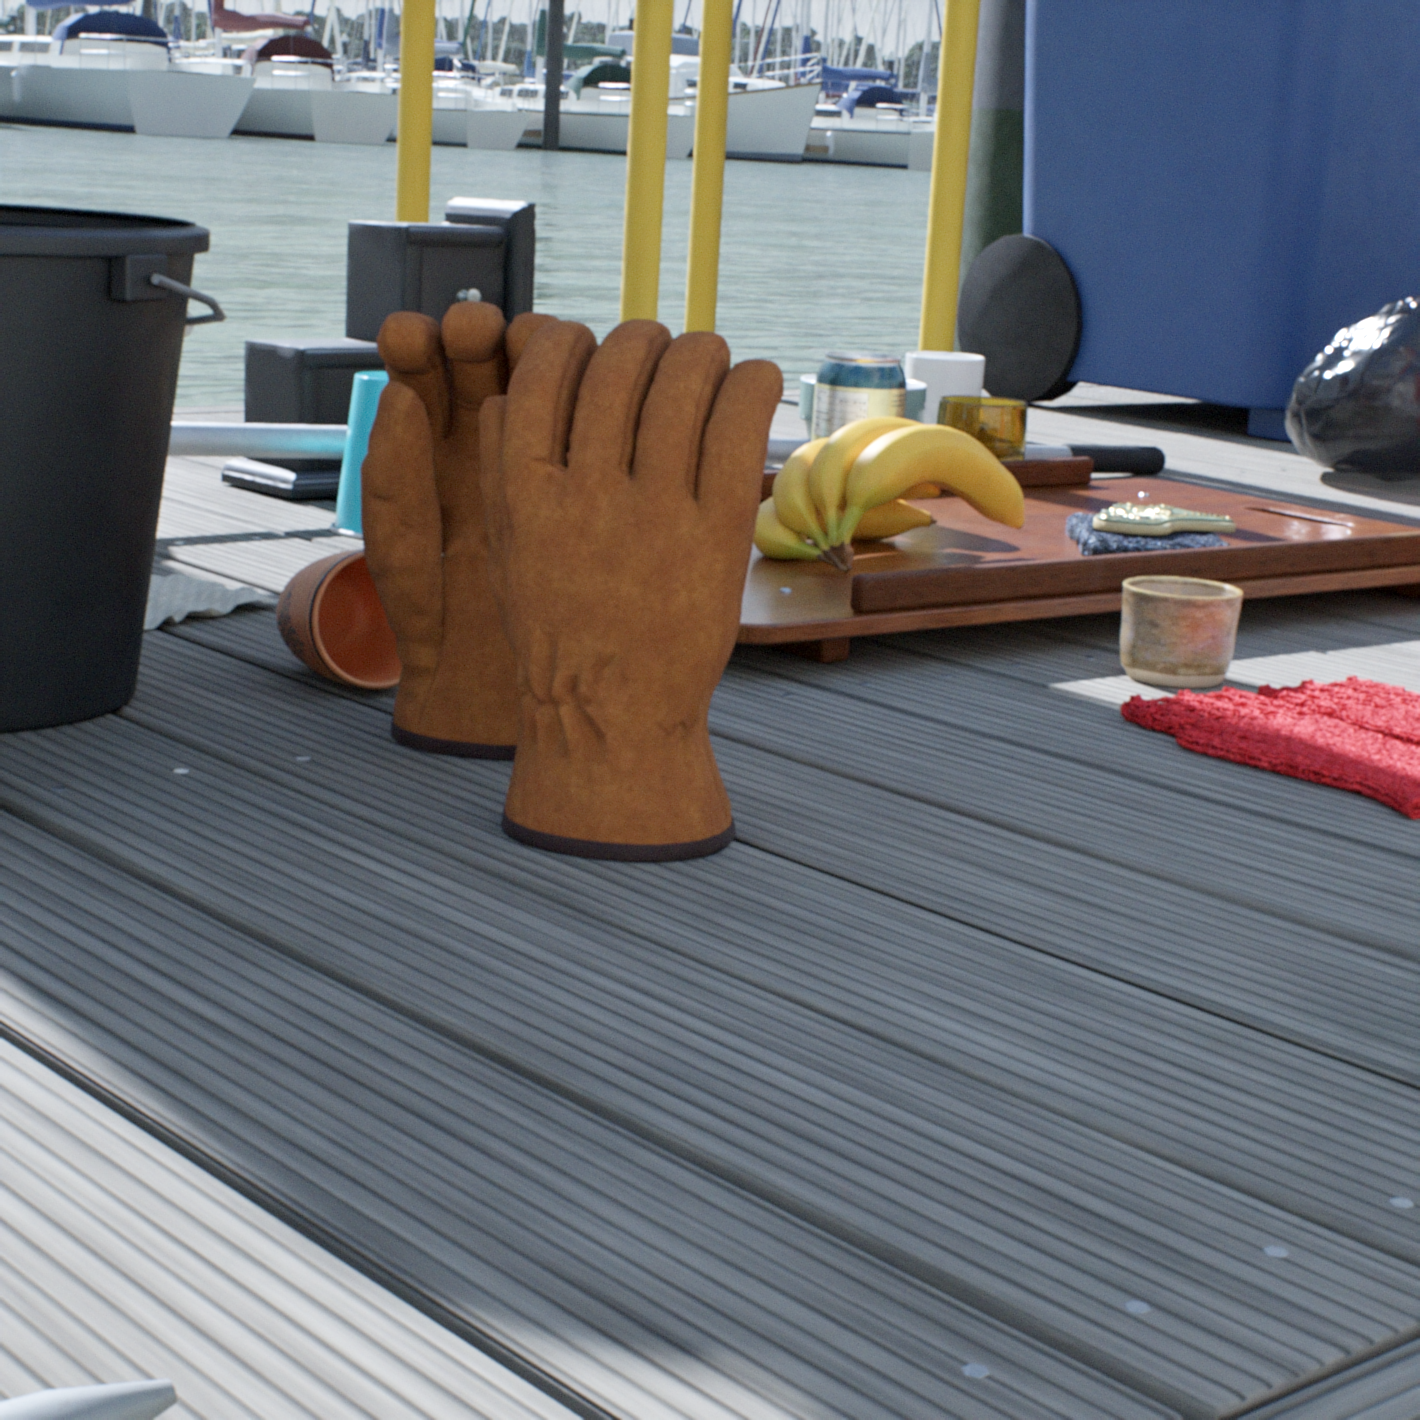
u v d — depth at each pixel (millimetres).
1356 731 1383
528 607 1107
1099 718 1425
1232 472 2570
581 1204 746
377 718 1324
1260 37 2766
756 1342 668
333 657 1435
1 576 1217
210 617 1557
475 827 1133
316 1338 654
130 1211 722
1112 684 1518
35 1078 815
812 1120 819
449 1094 824
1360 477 2589
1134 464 2482
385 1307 673
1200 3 2823
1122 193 2949
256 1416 614
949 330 2803
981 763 1303
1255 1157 811
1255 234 2809
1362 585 1767
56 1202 725
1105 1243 740
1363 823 1232
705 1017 907
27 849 1061
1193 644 1506
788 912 1037
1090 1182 783
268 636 1512
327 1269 693
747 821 1170
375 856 1079
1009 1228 746
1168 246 2907
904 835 1162
